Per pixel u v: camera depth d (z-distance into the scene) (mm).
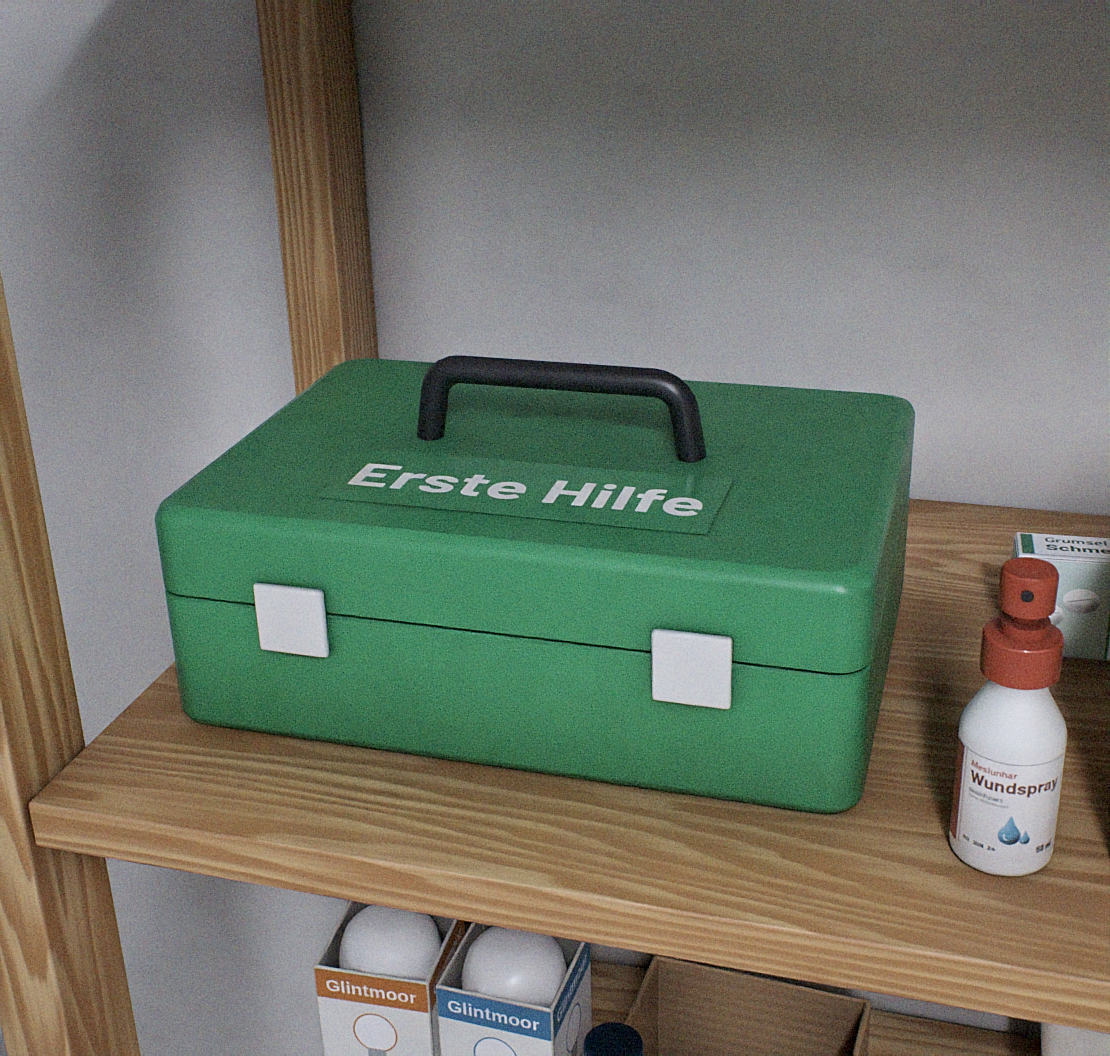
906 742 586
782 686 525
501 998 811
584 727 556
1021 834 500
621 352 815
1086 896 500
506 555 538
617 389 597
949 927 488
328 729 591
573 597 535
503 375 609
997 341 754
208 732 608
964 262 744
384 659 570
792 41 726
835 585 506
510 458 610
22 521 552
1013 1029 914
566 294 811
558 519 554
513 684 557
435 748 579
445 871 523
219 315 878
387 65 789
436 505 569
